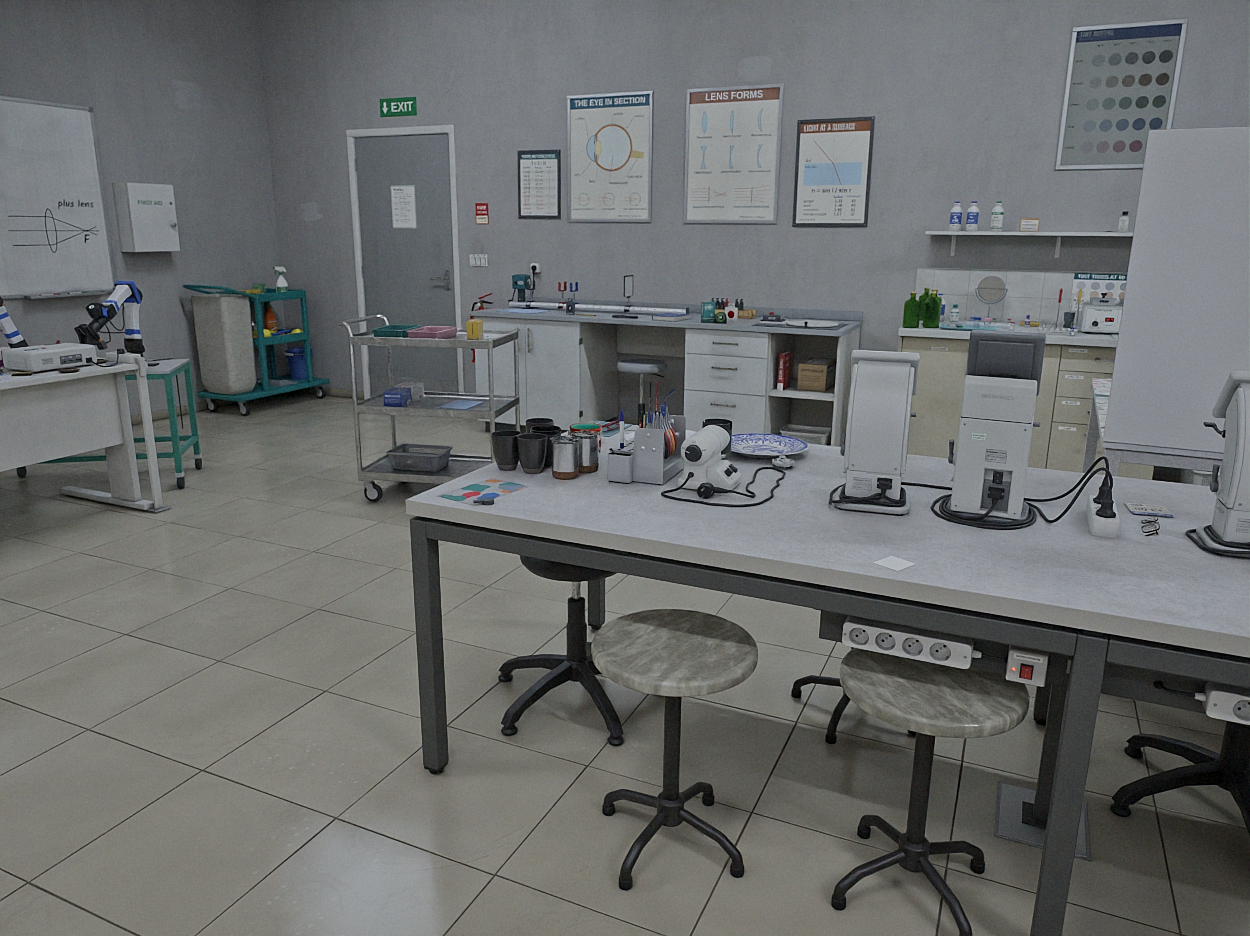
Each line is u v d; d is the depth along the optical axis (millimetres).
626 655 1894
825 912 1871
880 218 5353
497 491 2212
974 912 1873
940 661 1727
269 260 7329
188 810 2181
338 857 2023
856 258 5464
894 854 1901
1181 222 2445
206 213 6726
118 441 4374
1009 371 1986
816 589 1754
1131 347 2565
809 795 2257
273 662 2923
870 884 1951
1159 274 2495
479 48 6214
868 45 5165
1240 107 4506
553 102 6072
